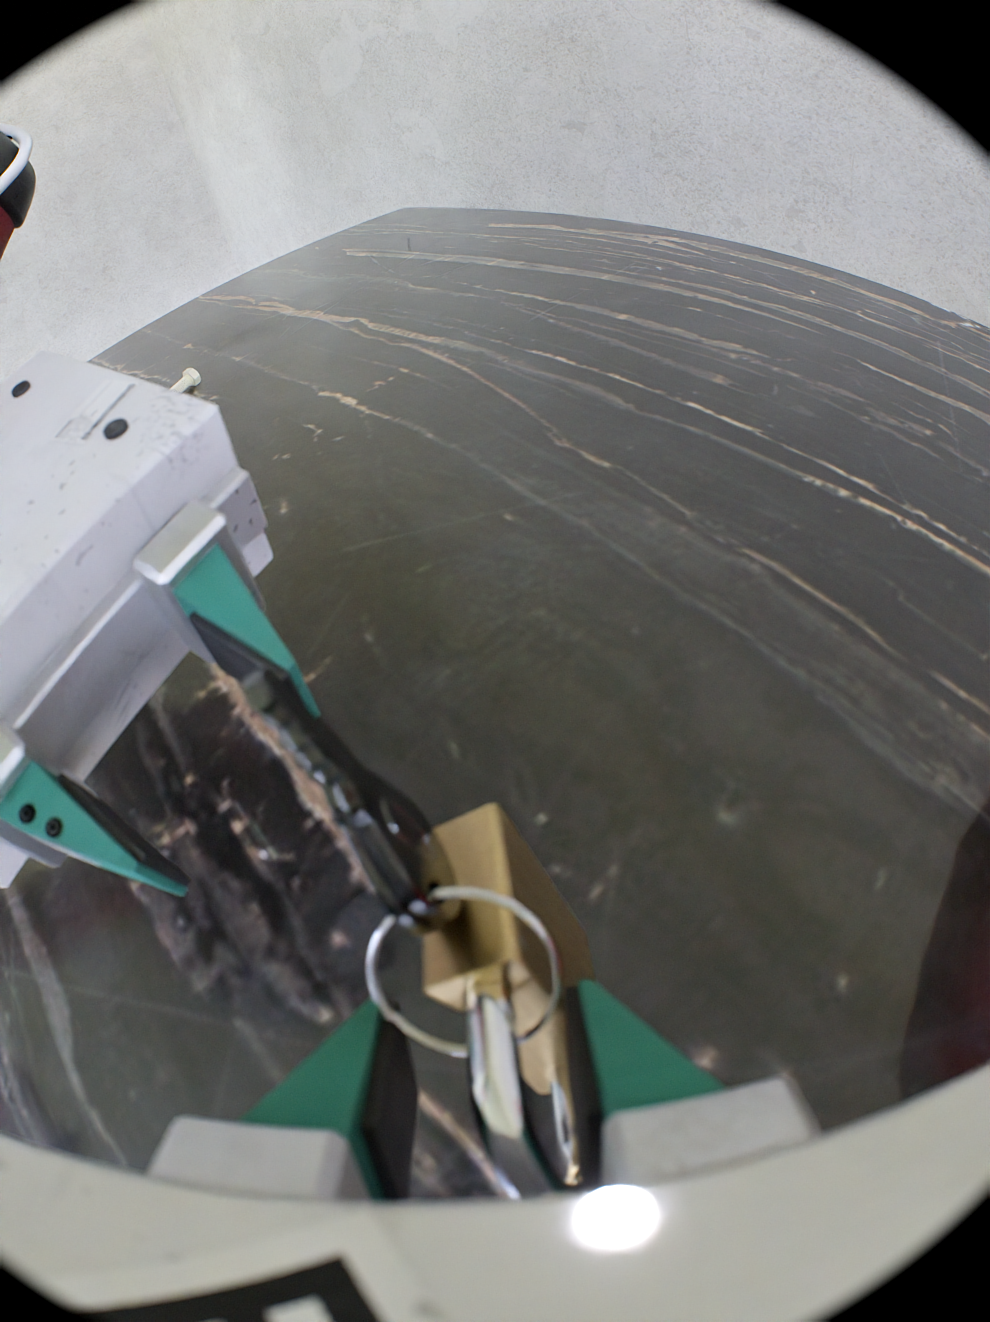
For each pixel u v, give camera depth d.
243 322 0.536
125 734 0.234
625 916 0.156
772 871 0.152
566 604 0.225
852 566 0.207
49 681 0.116
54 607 0.114
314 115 0.894
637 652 0.206
